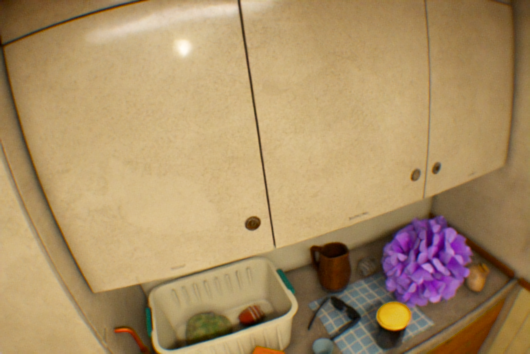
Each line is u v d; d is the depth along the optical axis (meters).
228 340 0.792
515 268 0.930
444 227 0.900
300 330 0.989
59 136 0.506
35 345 0.536
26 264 0.469
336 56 0.607
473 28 0.679
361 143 0.700
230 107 0.586
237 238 0.696
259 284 1.118
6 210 0.425
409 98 0.695
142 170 0.579
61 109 0.490
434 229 0.889
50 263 0.494
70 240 0.582
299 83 0.607
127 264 0.641
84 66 0.477
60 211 0.554
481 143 0.840
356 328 0.952
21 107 0.461
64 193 0.545
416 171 0.781
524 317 0.861
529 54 0.707
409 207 1.375
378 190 0.767
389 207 0.801
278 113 0.617
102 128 0.528
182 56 0.525
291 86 0.604
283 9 0.542
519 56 0.750
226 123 0.595
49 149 0.507
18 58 0.427
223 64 0.552
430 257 0.852
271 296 1.086
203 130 0.587
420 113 0.721
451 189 1.263
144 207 0.607
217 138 0.601
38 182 0.520
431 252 0.856
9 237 0.442
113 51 0.485
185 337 1.005
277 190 0.680
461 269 0.821
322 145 0.672
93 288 0.638
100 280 0.636
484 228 1.091
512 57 0.764
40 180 0.520
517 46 0.743
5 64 0.425
